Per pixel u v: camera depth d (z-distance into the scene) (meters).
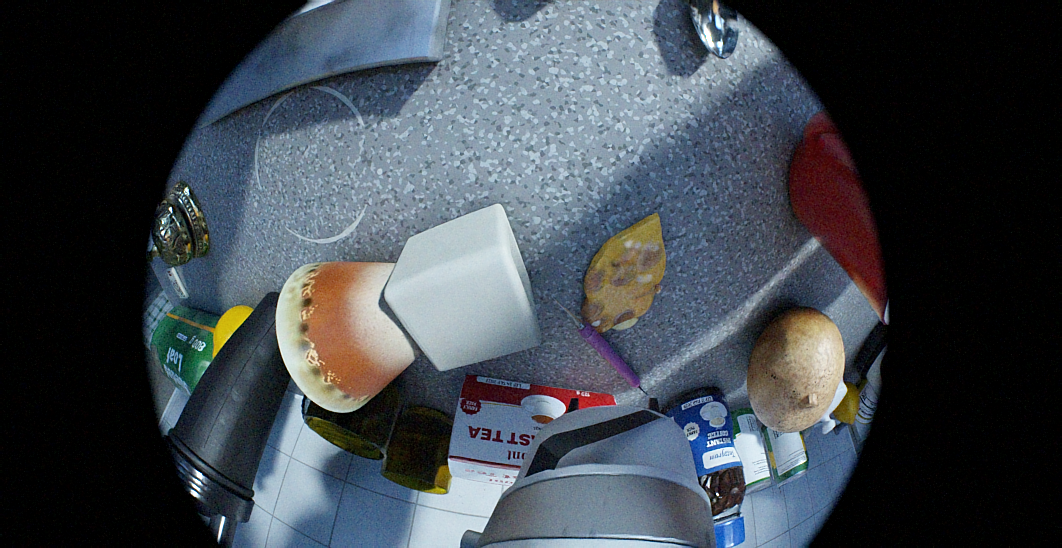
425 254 0.122
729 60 0.069
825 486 0.241
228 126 0.094
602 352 0.194
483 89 0.104
